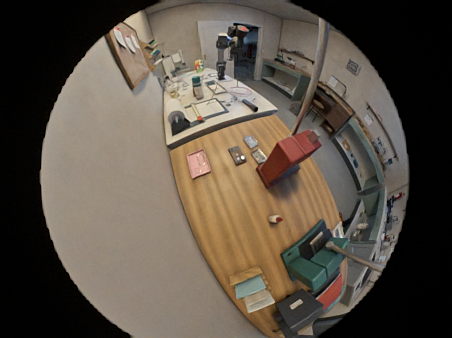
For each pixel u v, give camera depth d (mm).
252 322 140
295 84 1936
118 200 108
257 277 234
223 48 416
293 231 326
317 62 51
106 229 63
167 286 96
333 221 308
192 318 61
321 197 362
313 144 229
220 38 216
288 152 220
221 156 456
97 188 71
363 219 678
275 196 383
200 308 101
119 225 90
